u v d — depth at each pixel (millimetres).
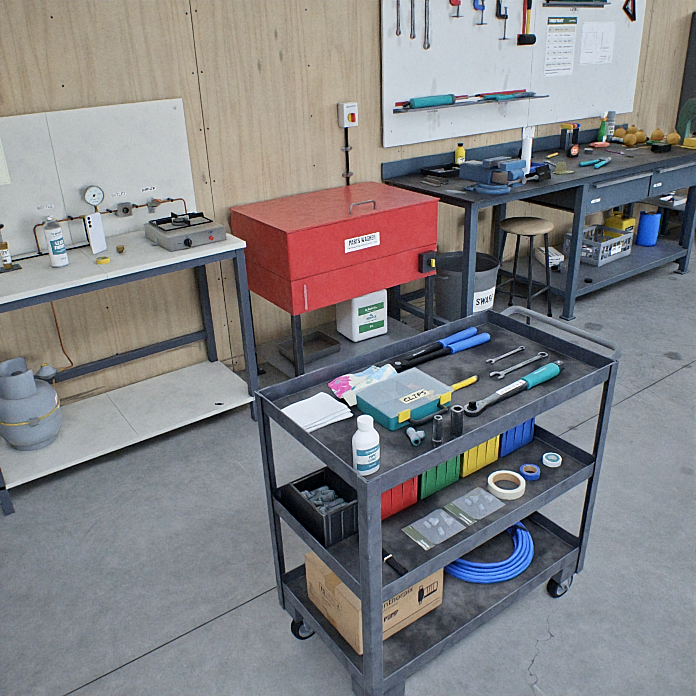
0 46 2477
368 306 3509
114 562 2360
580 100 4501
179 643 2033
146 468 2875
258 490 2714
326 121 3439
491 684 1868
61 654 2002
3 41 2477
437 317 3805
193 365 3448
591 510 1964
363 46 3411
